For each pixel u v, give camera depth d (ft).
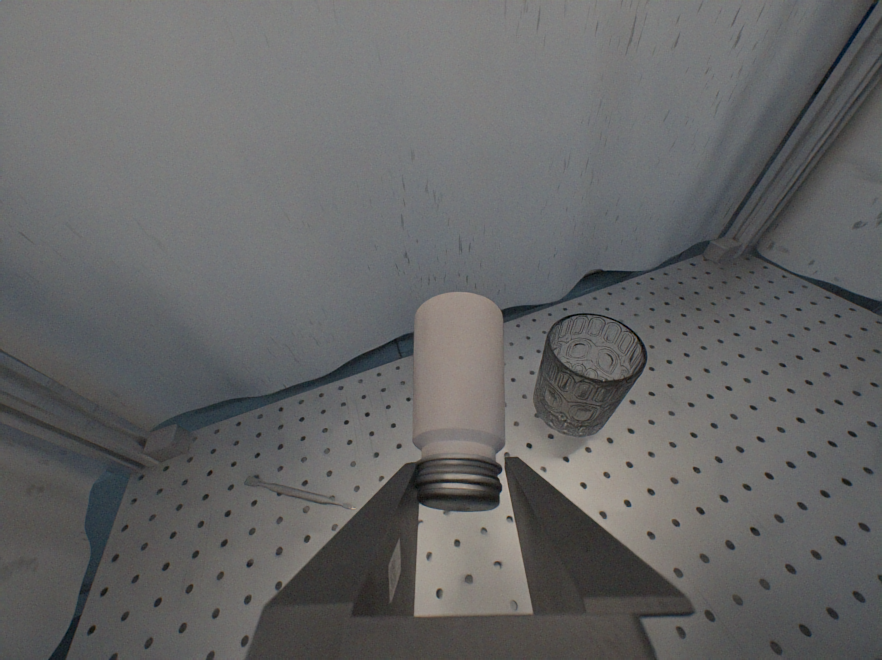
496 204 1.072
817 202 1.289
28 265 0.748
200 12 0.597
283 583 0.839
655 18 0.873
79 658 0.781
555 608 0.250
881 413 0.963
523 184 1.049
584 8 0.742
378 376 1.313
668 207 1.305
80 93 0.591
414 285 1.220
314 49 0.671
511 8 0.729
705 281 1.453
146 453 1.071
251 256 0.904
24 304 0.826
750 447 0.939
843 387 1.033
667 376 1.135
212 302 0.943
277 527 0.936
